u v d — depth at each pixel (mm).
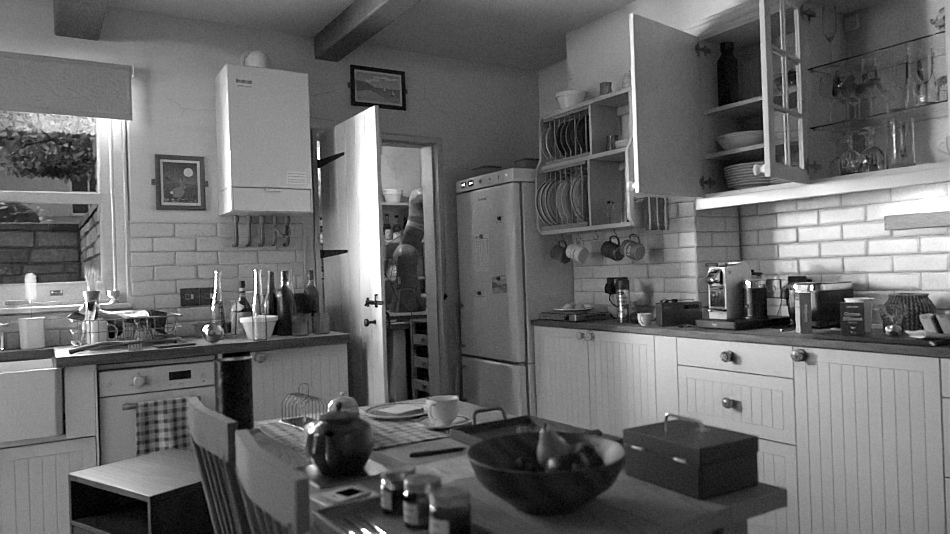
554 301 3856
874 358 2239
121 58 3342
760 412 2599
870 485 2261
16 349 3029
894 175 2442
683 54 3056
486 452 1331
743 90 3296
